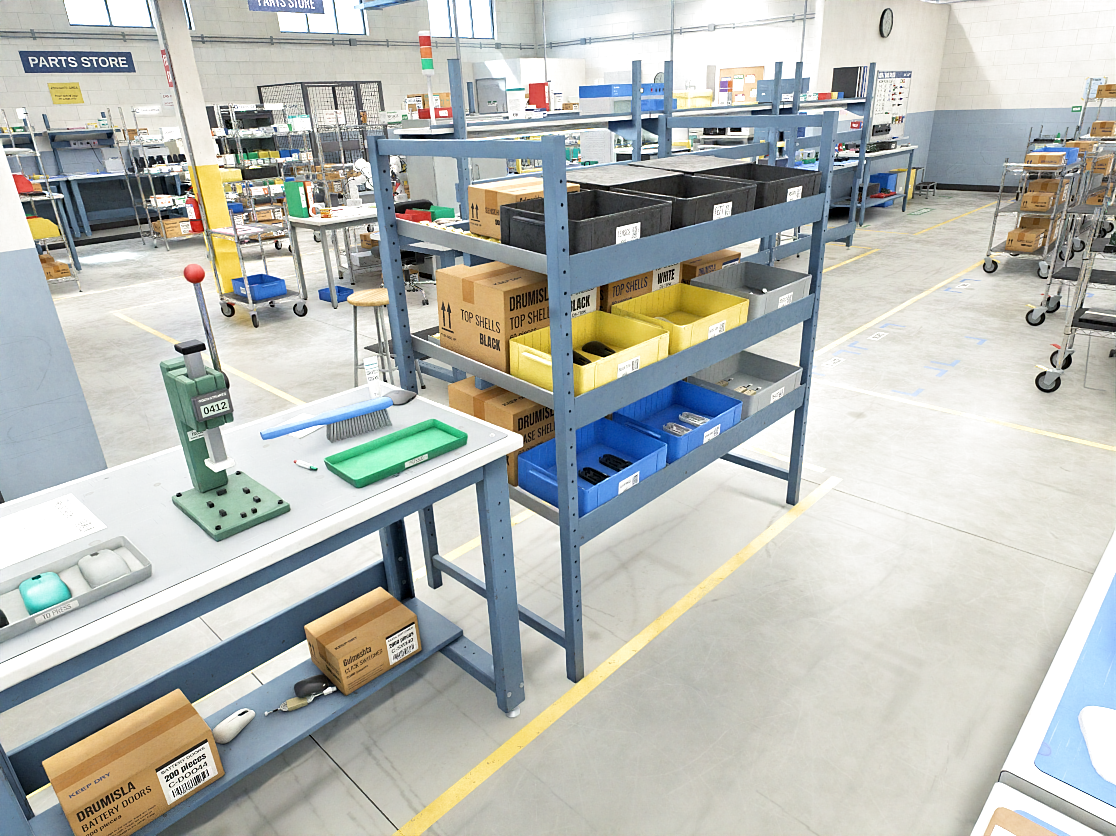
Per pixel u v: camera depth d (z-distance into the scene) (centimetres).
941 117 1169.8
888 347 488.2
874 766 187.9
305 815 181.4
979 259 719.3
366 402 179.1
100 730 171.0
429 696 216.3
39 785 171.1
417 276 719.4
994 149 1133.4
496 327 201.2
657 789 184.2
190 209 668.1
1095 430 361.2
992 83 1108.3
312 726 188.9
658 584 261.4
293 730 187.9
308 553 143.8
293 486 155.3
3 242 243.9
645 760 192.4
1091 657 100.3
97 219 1146.7
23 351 255.6
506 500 181.5
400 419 186.3
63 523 144.6
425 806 182.4
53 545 137.2
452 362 217.5
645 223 188.2
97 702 219.4
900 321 540.9
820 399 411.2
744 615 244.1
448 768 192.5
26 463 264.7
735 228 219.9
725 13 1361.4
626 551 281.2
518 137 750.6
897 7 986.1
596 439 242.4
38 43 1048.6
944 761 188.4
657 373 209.2
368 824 178.4
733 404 254.4
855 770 187.0
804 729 199.6
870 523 292.4
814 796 180.6
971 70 1121.7
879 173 1069.5
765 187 227.4
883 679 215.3
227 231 581.6
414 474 158.1
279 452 171.1
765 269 277.5
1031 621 235.8
